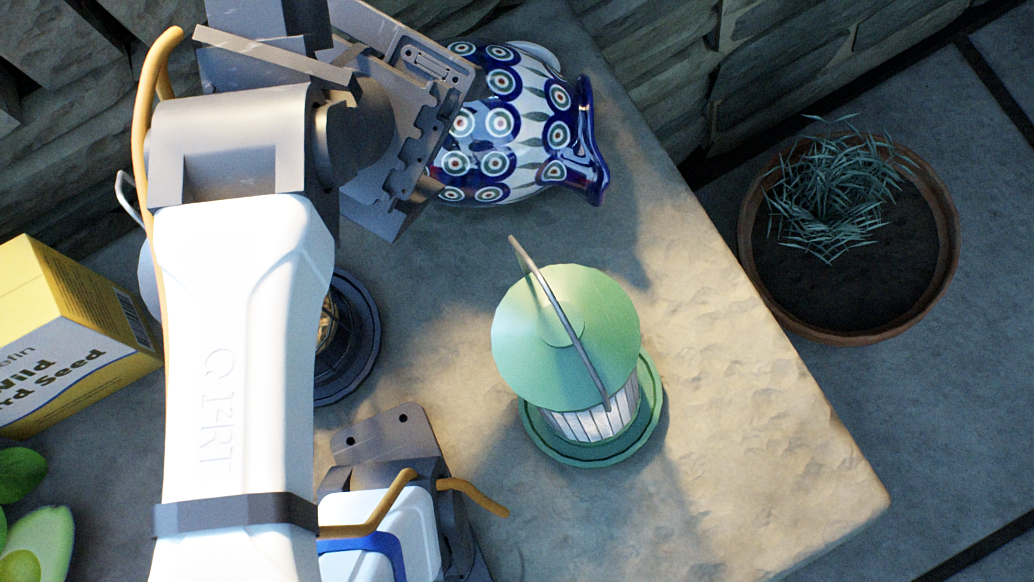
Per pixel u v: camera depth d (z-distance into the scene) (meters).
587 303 0.678
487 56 0.850
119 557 0.913
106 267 0.963
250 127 0.536
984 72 1.733
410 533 0.702
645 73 1.352
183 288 0.514
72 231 1.006
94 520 0.921
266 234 0.517
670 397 0.894
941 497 1.609
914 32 1.690
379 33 0.721
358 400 0.919
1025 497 1.598
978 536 1.595
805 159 1.533
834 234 1.504
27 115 0.857
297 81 0.587
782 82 1.579
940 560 1.594
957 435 1.624
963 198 1.692
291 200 0.522
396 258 0.940
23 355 0.802
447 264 0.934
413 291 0.932
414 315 0.928
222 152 0.534
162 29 0.809
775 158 1.501
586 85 0.876
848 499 0.866
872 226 1.359
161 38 0.572
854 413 1.645
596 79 0.953
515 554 0.882
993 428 1.621
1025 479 1.603
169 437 0.492
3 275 0.787
